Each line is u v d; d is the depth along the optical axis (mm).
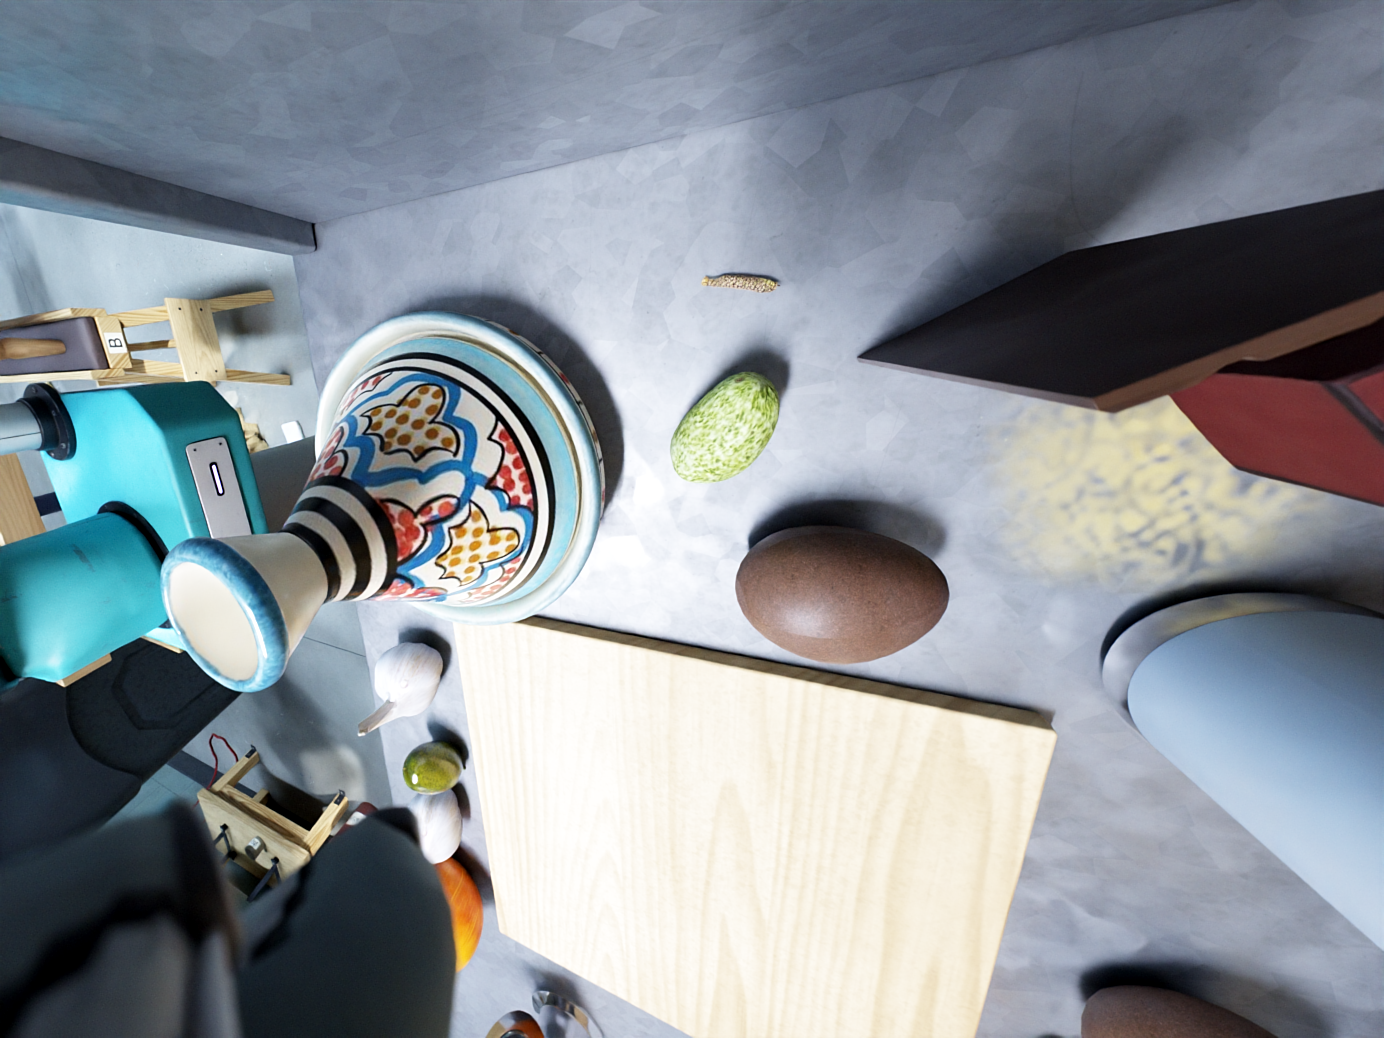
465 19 111
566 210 215
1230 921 182
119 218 193
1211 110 132
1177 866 184
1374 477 113
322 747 2177
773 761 235
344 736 2063
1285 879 171
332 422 248
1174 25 130
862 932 241
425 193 236
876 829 222
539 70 134
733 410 171
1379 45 118
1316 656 126
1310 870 115
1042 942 215
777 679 222
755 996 285
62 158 167
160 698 1612
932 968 230
